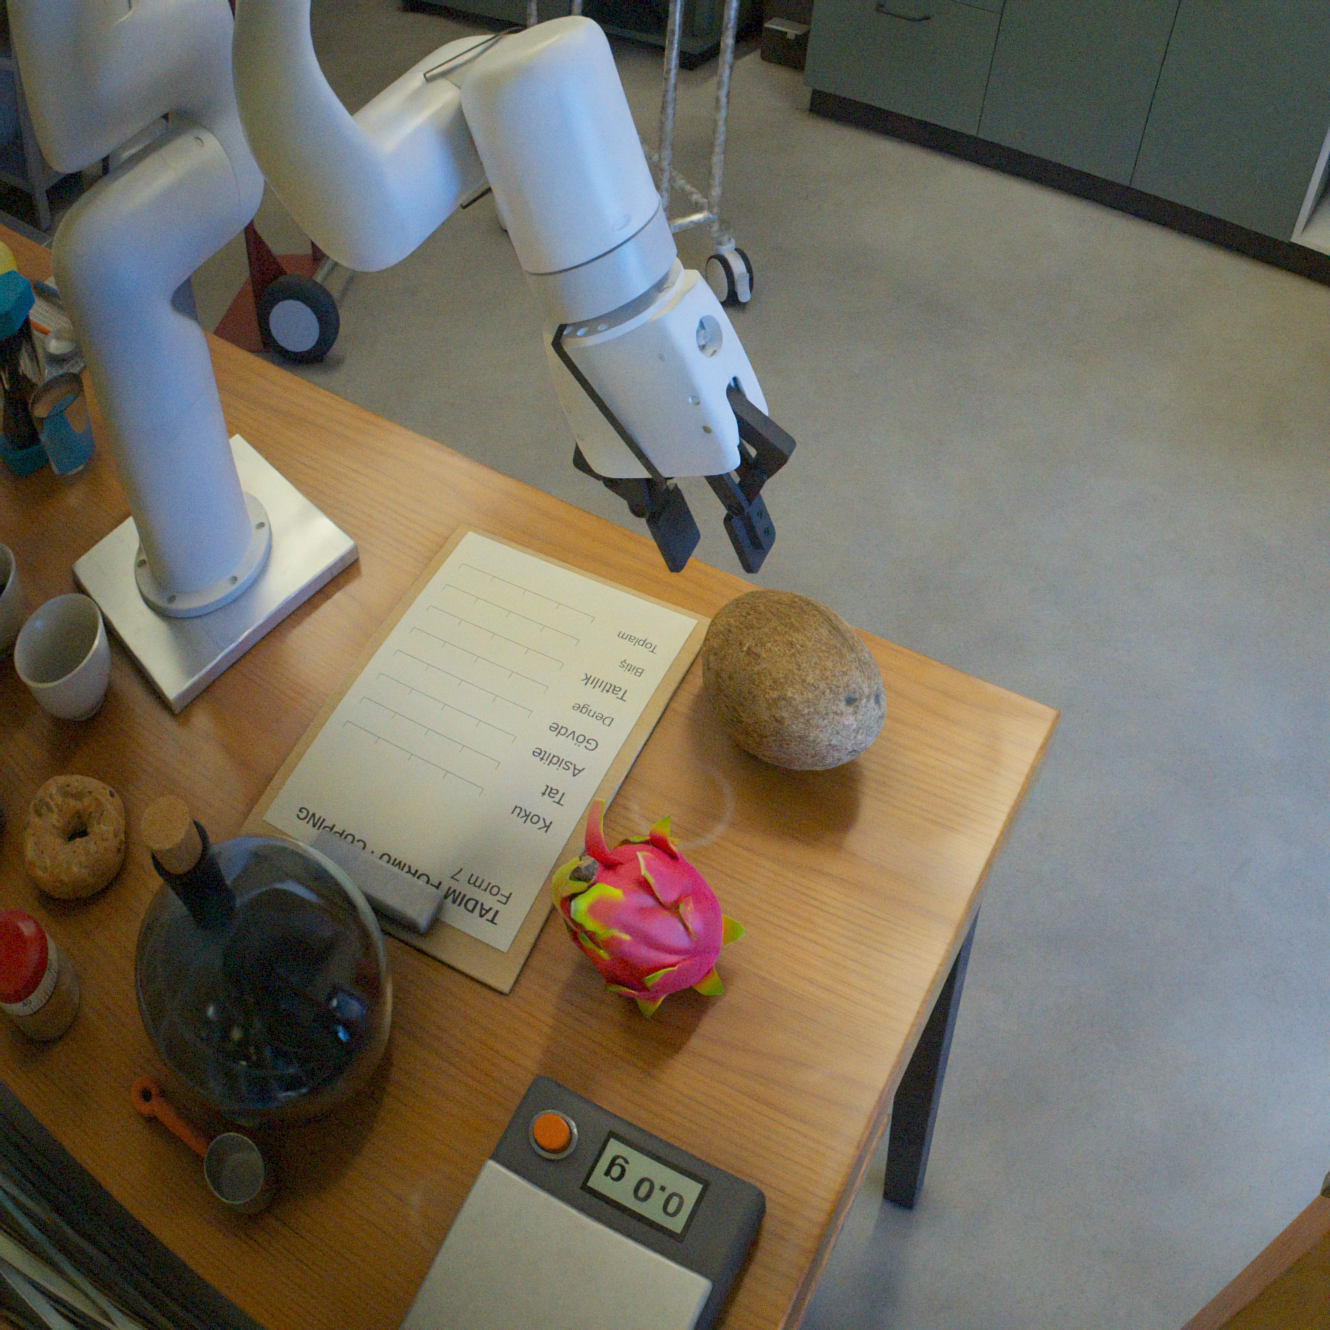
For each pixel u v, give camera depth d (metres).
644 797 0.755
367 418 0.896
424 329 2.274
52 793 0.557
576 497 2.093
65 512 0.726
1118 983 1.761
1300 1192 1.602
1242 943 1.858
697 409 0.608
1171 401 2.697
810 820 0.781
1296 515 2.548
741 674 0.741
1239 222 3.075
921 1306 1.365
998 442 2.472
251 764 0.666
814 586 2.108
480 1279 0.485
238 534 0.727
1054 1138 1.574
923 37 2.943
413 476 0.871
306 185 0.457
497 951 0.648
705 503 2.167
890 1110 1.538
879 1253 1.399
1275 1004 1.799
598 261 0.543
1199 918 1.869
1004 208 3.073
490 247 2.504
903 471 2.351
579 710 0.778
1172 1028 1.732
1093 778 1.995
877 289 2.718
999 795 0.834
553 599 0.831
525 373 2.266
